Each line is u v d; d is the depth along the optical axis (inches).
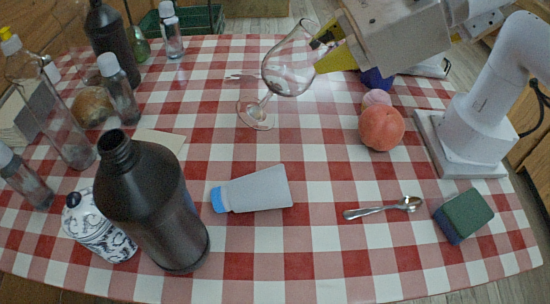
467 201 14.47
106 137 7.40
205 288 12.69
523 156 50.24
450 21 8.95
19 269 12.07
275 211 15.55
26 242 13.25
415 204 15.58
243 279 13.06
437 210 14.82
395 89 23.28
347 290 12.69
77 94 18.75
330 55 10.64
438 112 20.56
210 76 23.73
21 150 18.06
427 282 12.71
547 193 41.99
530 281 36.39
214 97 21.84
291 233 14.71
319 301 12.37
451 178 16.95
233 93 22.18
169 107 21.07
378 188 16.59
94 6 16.39
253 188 13.98
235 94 22.10
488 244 13.83
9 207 14.66
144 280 12.72
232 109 20.92
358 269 13.38
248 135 19.22
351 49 9.70
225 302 12.29
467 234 13.09
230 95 22.01
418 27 8.22
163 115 20.48
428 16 7.83
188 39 28.45
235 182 14.49
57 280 12.10
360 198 16.13
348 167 17.60
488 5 7.73
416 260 13.55
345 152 18.40
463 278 12.65
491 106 14.19
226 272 13.26
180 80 23.39
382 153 18.42
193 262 12.38
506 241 13.84
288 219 15.25
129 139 7.45
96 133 19.26
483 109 14.75
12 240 13.17
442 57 24.68
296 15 100.92
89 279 12.42
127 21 46.65
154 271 13.07
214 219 15.15
